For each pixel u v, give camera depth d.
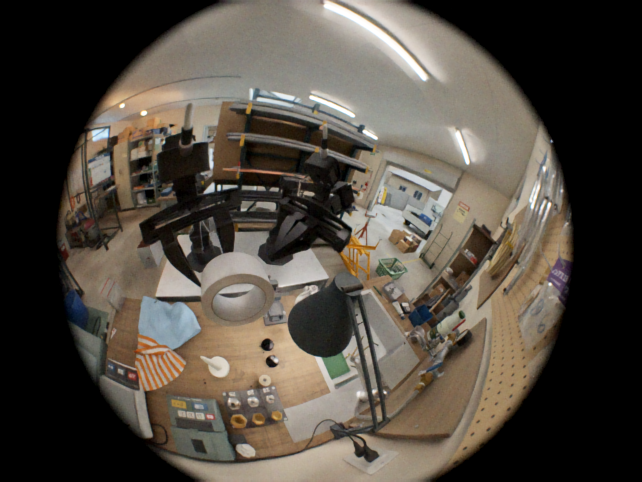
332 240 0.245
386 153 4.139
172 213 0.124
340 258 2.427
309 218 0.240
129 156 0.958
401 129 2.276
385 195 7.537
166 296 0.384
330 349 0.231
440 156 2.399
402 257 3.131
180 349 0.265
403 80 0.736
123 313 0.188
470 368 0.119
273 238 0.740
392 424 0.131
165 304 0.325
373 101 1.599
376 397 0.239
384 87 1.060
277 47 0.560
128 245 1.053
